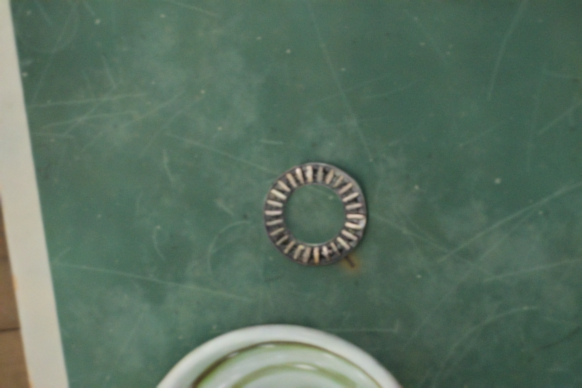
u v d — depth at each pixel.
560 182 0.348
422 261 0.356
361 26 0.355
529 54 0.348
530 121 0.349
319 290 0.361
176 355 0.369
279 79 0.360
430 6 0.352
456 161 0.353
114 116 0.368
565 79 0.347
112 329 0.372
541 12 0.347
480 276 0.353
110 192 0.370
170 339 0.369
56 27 0.370
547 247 0.350
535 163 0.349
